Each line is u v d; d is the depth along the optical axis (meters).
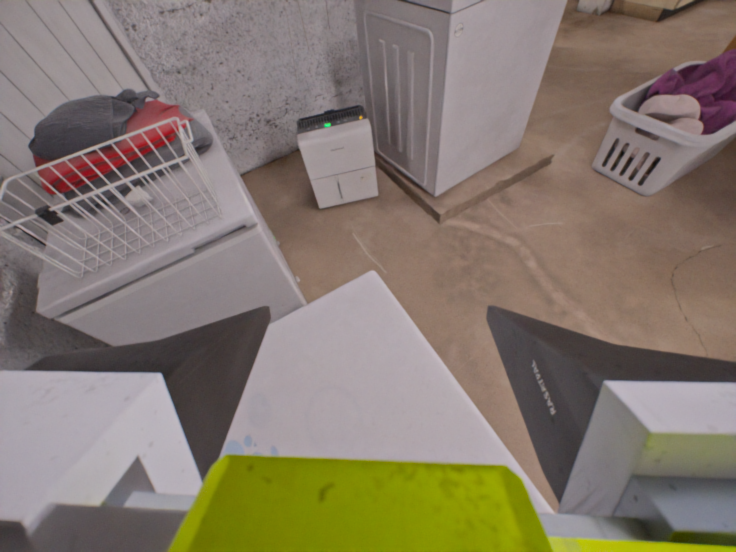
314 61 2.063
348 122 1.638
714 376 0.061
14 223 0.590
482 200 1.847
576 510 0.066
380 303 0.509
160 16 1.570
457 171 1.740
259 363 0.480
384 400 0.422
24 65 1.235
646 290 1.396
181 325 0.970
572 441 0.067
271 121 2.193
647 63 2.436
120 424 0.054
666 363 0.065
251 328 0.109
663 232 1.553
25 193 1.299
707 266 1.419
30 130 1.283
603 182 1.799
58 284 0.753
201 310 0.965
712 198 1.627
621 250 1.530
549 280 1.493
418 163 1.751
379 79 1.649
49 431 0.052
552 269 1.525
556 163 1.944
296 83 2.098
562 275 1.498
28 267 1.230
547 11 1.322
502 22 1.233
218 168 0.941
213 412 0.084
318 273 1.719
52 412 0.056
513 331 0.096
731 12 2.700
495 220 1.753
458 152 1.631
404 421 0.404
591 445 0.061
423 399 0.416
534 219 1.717
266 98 2.073
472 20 1.152
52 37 1.301
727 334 1.245
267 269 0.976
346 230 1.875
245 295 1.013
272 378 0.463
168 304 0.886
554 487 0.074
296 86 2.113
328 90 2.241
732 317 1.279
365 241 1.803
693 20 2.716
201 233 0.784
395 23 1.333
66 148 0.829
